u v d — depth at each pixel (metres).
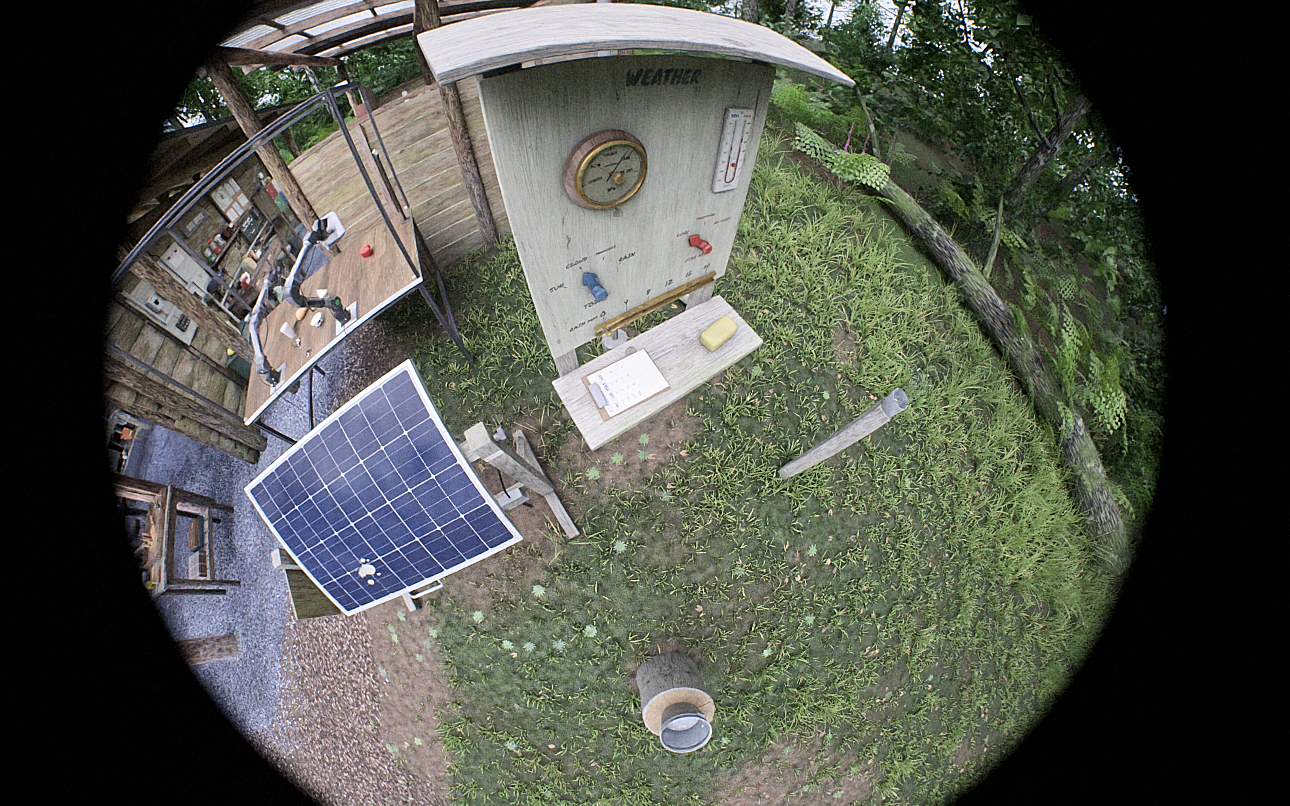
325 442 0.665
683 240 0.796
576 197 0.501
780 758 0.775
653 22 0.237
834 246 2.490
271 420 1.673
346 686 0.791
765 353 2.105
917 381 2.032
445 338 2.118
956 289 2.411
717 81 0.423
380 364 2.004
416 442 0.799
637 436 1.824
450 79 0.156
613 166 0.481
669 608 1.366
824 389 1.982
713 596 1.393
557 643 1.236
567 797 0.657
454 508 0.857
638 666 1.190
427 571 0.824
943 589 1.191
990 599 1.020
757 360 2.073
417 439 0.799
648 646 1.254
